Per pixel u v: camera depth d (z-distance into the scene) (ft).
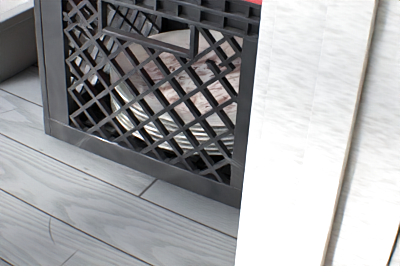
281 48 1.460
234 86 2.948
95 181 2.633
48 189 2.561
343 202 1.563
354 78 1.357
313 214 1.574
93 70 2.521
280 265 1.765
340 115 1.414
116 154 2.661
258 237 1.758
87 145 2.721
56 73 2.618
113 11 3.030
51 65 2.611
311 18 1.390
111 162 2.754
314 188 1.537
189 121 2.575
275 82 1.508
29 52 3.357
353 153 1.487
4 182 2.572
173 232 2.405
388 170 1.460
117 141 2.639
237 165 2.389
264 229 1.733
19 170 2.650
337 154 1.462
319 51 1.416
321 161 1.493
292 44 1.442
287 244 1.717
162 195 2.590
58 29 2.502
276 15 1.430
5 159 2.706
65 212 2.450
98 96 2.574
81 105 2.642
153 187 2.630
